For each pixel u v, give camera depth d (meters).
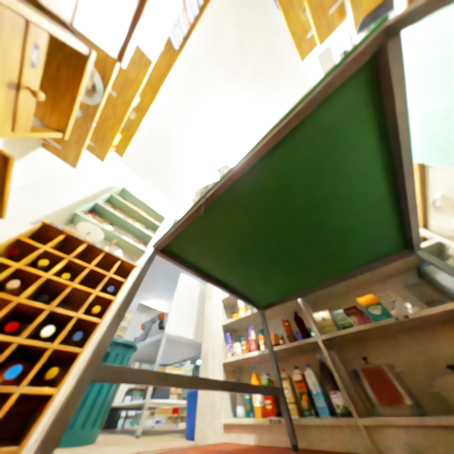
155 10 0.507
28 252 0.734
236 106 1.680
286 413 0.815
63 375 0.589
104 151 1.222
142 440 1.193
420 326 0.837
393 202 0.677
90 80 0.672
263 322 1.216
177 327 2.122
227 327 1.651
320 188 0.629
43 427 0.596
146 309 3.560
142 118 1.326
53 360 0.688
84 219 1.103
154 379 0.476
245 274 1.006
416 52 0.468
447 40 0.405
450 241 0.877
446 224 0.824
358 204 0.681
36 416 0.508
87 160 1.443
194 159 2.020
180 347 2.376
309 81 1.563
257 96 1.630
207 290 1.939
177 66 1.480
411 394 0.695
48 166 1.102
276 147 0.529
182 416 3.317
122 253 1.279
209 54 1.434
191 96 1.621
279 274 1.013
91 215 1.138
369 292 1.124
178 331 2.103
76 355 0.641
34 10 0.342
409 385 0.792
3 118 0.422
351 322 0.967
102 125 1.114
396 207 0.694
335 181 0.611
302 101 0.452
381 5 0.515
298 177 0.598
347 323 0.967
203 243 0.818
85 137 0.910
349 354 1.008
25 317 0.663
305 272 1.004
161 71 1.147
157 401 1.523
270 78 1.544
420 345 0.841
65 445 0.964
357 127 0.496
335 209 0.695
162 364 3.111
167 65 1.128
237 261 0.919
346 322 0.973
